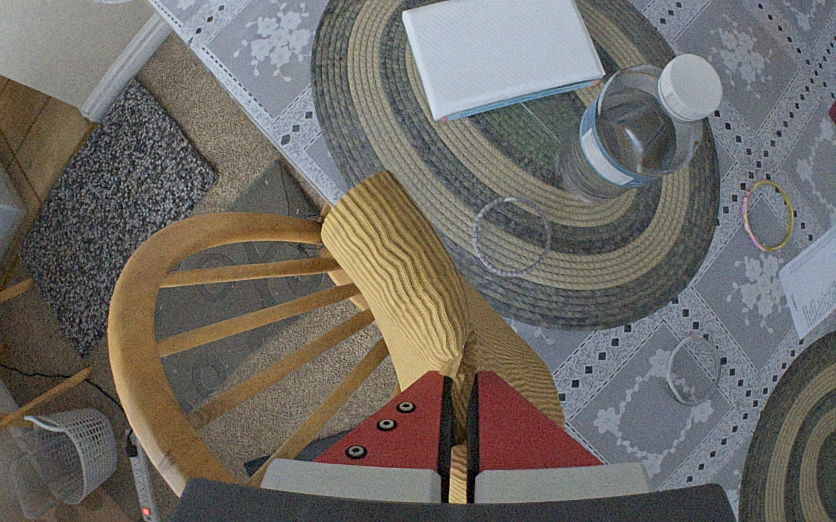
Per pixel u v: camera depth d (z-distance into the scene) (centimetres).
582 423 40.8
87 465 105.8
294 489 7.0
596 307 40.6
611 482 6.8
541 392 16.8
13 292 118.7
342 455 8.2
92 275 124.0
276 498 5.3
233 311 120.6
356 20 42.4
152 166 123.0
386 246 12.1
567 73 39.2
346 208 12.6
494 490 6.9
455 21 39.9
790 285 39.4
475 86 39.7
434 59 40.0
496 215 41.3
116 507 121.3
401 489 7.0
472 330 12.3
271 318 46.5
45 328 126.0
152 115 123.1
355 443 8.5
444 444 9.0
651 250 40.3
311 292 118.8
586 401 40.8
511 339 19.5
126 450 117.2
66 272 124.9
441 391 10.2
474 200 41.4
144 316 30.8
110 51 110.3
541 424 8.9
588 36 39.1
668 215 40.3
